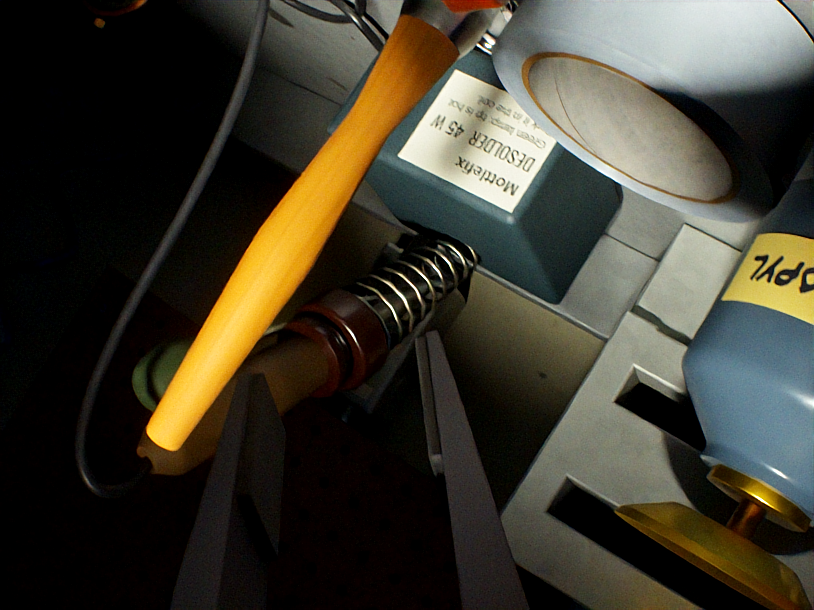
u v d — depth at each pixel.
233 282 0.268
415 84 0.274
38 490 0.730
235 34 0.721
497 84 0.461
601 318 0.627
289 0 0.570
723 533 0.367
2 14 0.950
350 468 0.661
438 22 0.271
